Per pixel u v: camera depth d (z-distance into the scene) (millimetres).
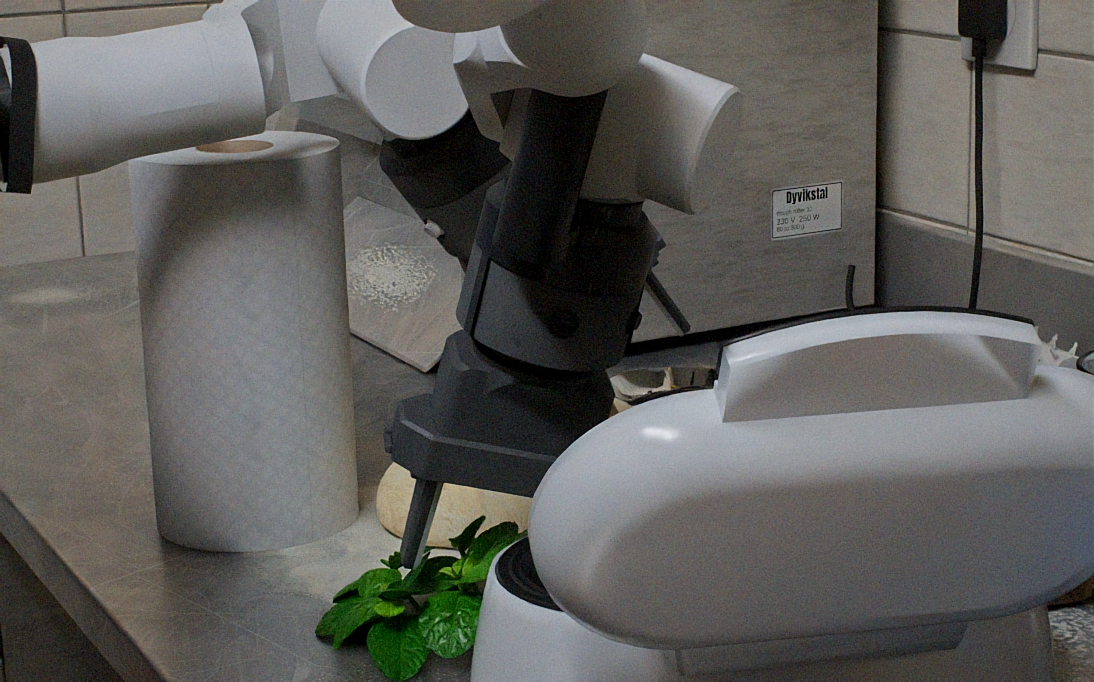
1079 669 1038
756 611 844
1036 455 811
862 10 1670
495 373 1039
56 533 1273
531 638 925
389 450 1068
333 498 1252
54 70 1068
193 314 1199
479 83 967
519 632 930
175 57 1088
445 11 766
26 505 1326
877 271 1763
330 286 1227
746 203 1655
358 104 1127
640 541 803
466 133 1145
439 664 1064
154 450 1251
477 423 1049
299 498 1233
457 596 1078
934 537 832
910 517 821
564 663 915
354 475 1277
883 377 788
